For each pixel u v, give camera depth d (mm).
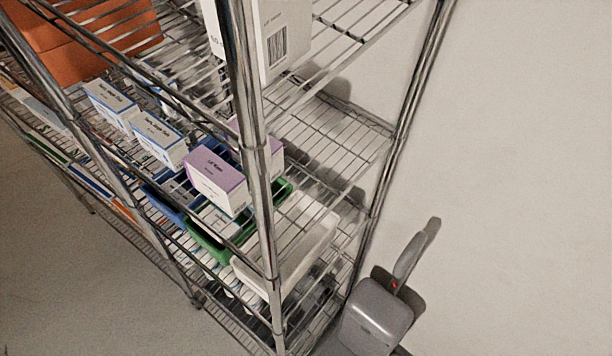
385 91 817
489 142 736
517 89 642
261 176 406
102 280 1925
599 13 525
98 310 1847
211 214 998
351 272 1395
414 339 1564
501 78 646
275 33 387
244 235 982
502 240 883
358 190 1129
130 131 795
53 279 1927
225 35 273
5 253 1998
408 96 741
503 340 1148
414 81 711
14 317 1832
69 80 874
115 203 1451
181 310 1849
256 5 348
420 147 855
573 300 871
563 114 625
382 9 703
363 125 930
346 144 1022
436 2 602
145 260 1986
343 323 1380
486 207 847
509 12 581
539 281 896
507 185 775
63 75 860
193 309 1853
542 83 614
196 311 1848
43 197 2181
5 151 2347
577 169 669
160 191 769
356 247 1380
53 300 1872
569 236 766
